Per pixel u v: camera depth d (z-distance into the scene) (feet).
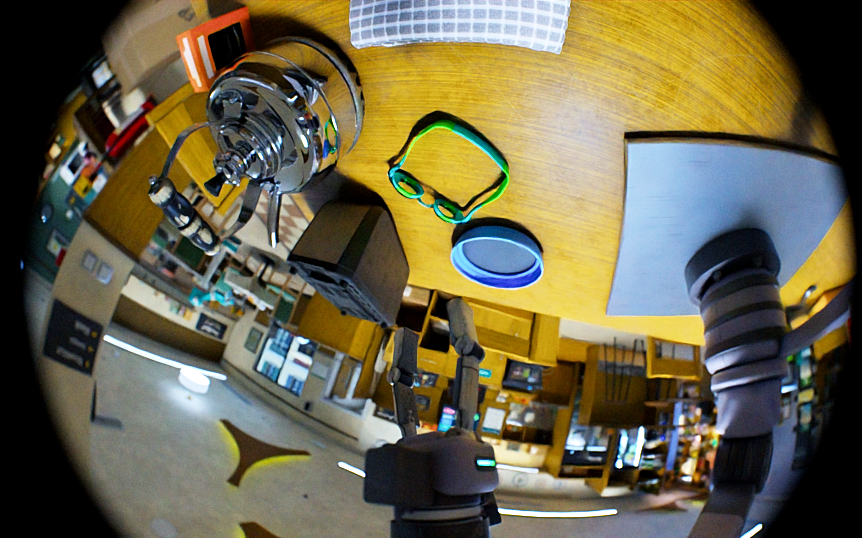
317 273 1.308
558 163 0.866
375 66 0.679
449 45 0.569
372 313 1.643
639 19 0.271
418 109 0.828
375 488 0.226
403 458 0.248
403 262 1.854
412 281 2.369
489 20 0.341
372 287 1.389
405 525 0.208
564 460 10.212
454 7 0.331
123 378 3.887
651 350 2.876
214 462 4.581
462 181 1.121
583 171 0.851
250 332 17.232
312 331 6.117
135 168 1.574
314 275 1.351
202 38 0.307
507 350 3.318
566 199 1.013
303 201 1.618
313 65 0.532
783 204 0.312
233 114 0.498
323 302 6.524
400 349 0.542
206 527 1.818
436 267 1.977
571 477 9.776
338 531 4.571
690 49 0.247
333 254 1.168
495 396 7.790
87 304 0.996
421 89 0.745
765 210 0.413
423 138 0.953
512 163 0.946
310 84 0.539
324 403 14.623
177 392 6.958
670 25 0.226
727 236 0.641
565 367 13.234
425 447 0.306
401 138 0.977
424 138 0.952
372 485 0.232
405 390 0.474
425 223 1.501
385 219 1.411
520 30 0.341
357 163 1.174
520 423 13.479
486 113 0.776
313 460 9.310
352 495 7.389
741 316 0.525
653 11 0.222
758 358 0.392
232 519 2.710
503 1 0.298
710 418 6.465
